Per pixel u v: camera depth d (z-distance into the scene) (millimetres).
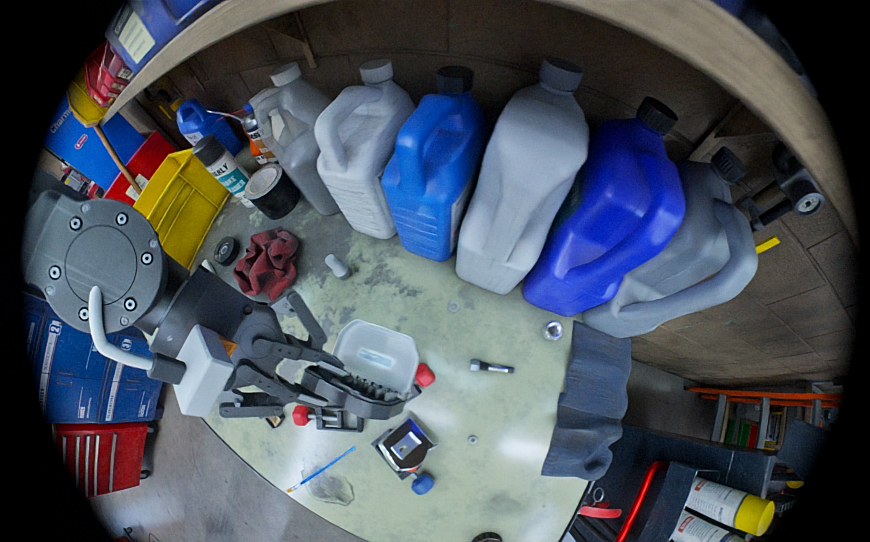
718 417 745
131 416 737
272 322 160
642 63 162
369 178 296
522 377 360
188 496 805
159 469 836
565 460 297
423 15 214
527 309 400
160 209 327
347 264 437
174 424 1020
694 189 182
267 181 461
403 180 252
